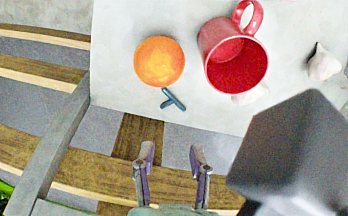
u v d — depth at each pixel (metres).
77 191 0.291
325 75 0.243
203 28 0.247
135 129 0.482
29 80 0.470
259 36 0.264
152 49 0.224
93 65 0.307
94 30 0.264
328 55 0.238
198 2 0.236
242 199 0.363
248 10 0.238
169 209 0.094
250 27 0.179
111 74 0.320
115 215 0.304
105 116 1.440
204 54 0.206
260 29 0.256
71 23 0.931
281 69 0.302
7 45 0.983
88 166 0.325
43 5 0.836
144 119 0.519
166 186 0.344
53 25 0.929
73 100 0.318
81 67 1.138
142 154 0.158
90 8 0.880
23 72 0.453
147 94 0.349
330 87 0.320
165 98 0.355
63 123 0.274
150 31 0.267
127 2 0.236
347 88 0.318
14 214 0.149
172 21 0.256
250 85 0.223
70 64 1.119
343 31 0.235
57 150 0.237
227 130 0.413
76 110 0.303
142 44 0.234
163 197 0.325
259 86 0.275
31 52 1.040
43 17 0.886
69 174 0.299
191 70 0.313
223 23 0.216
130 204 0.313
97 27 0.261
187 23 0.258
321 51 0.250
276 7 0.230
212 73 0.252
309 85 0.321
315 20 0.233
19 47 1.005
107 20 0.254
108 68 0.311
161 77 0.237
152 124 0.513
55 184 0.282
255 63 0.229
